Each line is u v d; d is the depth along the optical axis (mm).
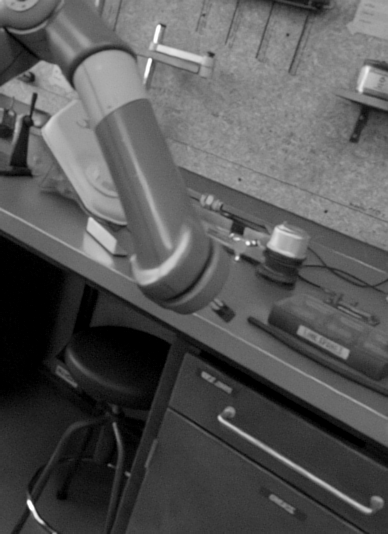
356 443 1076
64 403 2176
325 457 895
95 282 1123
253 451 961
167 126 1911
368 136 1580
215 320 943
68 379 1961
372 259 1634
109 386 1244
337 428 1107
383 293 1399
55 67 2127
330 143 1637
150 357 1385
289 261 1186
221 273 602
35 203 1255
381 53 1535
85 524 1665
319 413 914
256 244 1257
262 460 955
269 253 1203
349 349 922
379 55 1538
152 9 1882
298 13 1636
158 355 1406
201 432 1011
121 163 633
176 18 1841
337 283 1372
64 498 1725
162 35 1816
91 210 1166
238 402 964
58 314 2337
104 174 1177
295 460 923
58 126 1213
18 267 1825
